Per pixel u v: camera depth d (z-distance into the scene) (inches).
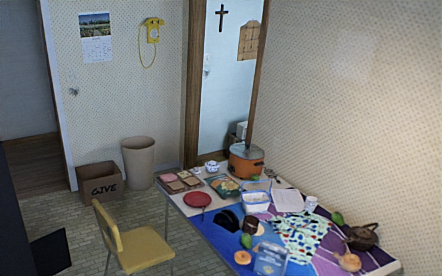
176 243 138.40
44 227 145.40
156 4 141.17
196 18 142.17
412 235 85.42
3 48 175.48
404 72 77.27
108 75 147.04
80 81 143.54
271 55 110.65
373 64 83.14
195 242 138.97
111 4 134.32
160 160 178.65
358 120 90.49
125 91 153.40
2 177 95.31
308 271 85.44
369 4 79.77
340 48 89.61
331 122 97.70
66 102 145.29
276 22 105.55
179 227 146.08
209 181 113.16
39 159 189.01
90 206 156.91
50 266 120.65
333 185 102.39
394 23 76.09
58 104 143.70
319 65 96.43
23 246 108.79
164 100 163.26
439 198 77.59
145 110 161.69
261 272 83.43
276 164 120.63
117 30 139.90
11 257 105.80
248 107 185.67
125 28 140.79
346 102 92.17
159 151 175.73
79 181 156.11
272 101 115.11
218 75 168.80
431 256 82.38
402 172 83.79
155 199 161.59
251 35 165.24
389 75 80.48
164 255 106.86
